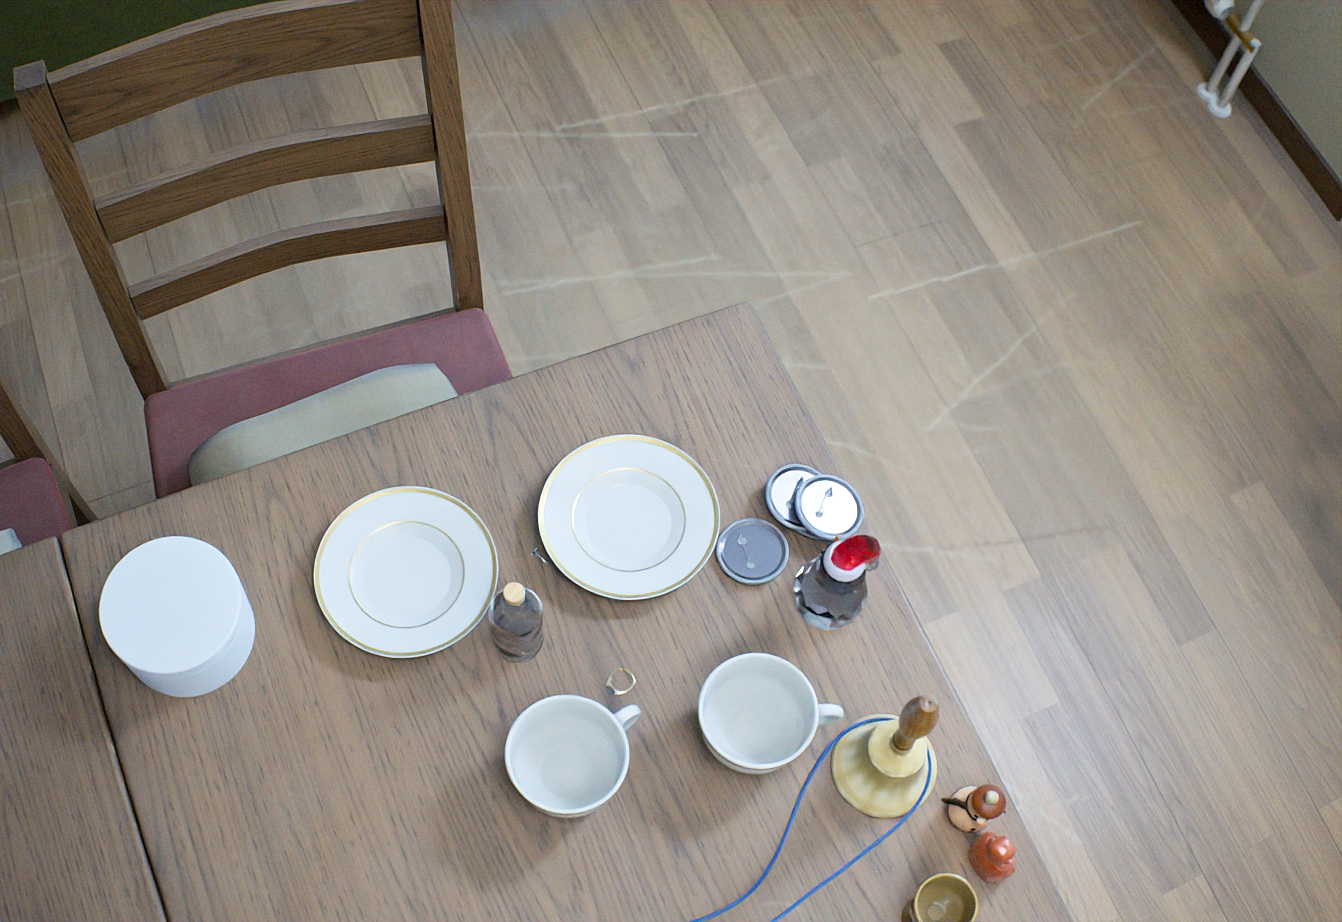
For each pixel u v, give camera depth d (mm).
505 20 2396
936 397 2129
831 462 1212
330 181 2214
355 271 2143
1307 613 2021
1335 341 2248
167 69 1207
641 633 1129
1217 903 1817
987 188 2318
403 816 1047
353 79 2312
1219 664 1974
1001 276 2240
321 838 1034
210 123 2250
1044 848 1835
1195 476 2108
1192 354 2208
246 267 1442
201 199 1345
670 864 1049
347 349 1547
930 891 1021
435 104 1329
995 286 2230
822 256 2226
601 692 1105
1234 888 1828
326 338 2086
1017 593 1997
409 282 2142
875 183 2301
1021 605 1990
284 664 1091
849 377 2132
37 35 2007
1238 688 1959
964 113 2388
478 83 2327
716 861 1053
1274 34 2356
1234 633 1997
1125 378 2175
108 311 1381
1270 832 1867
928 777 1080
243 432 1417
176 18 2110
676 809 1069
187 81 1232
